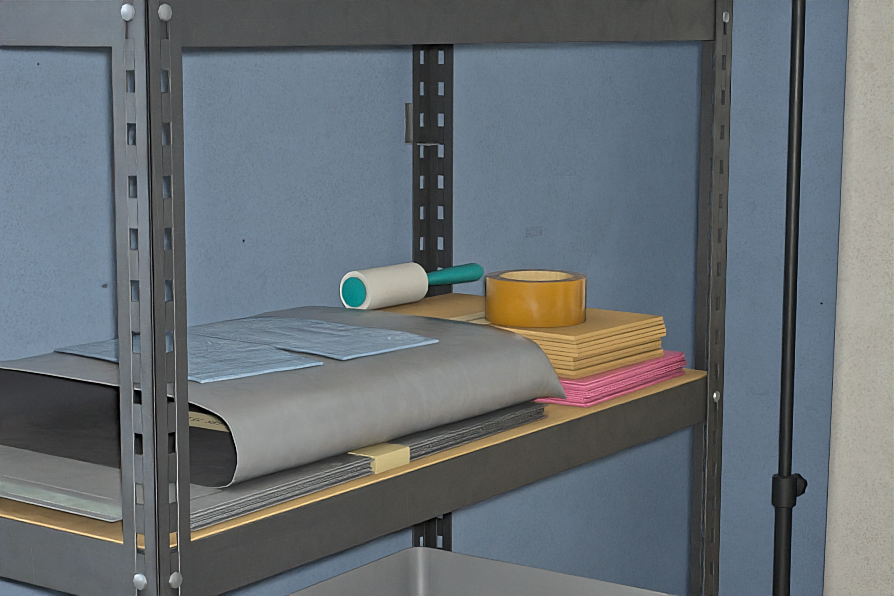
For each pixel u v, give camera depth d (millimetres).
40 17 1399
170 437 1703
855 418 2652
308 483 1565
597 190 2690
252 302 2102
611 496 2800
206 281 2038
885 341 2616
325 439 1583
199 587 1435
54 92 1836
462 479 1713
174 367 1387
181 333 1389
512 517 2582
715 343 2116
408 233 2329
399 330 1853
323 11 1495
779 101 2914
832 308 2903
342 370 1666
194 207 2012
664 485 2933
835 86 2858
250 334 1804
